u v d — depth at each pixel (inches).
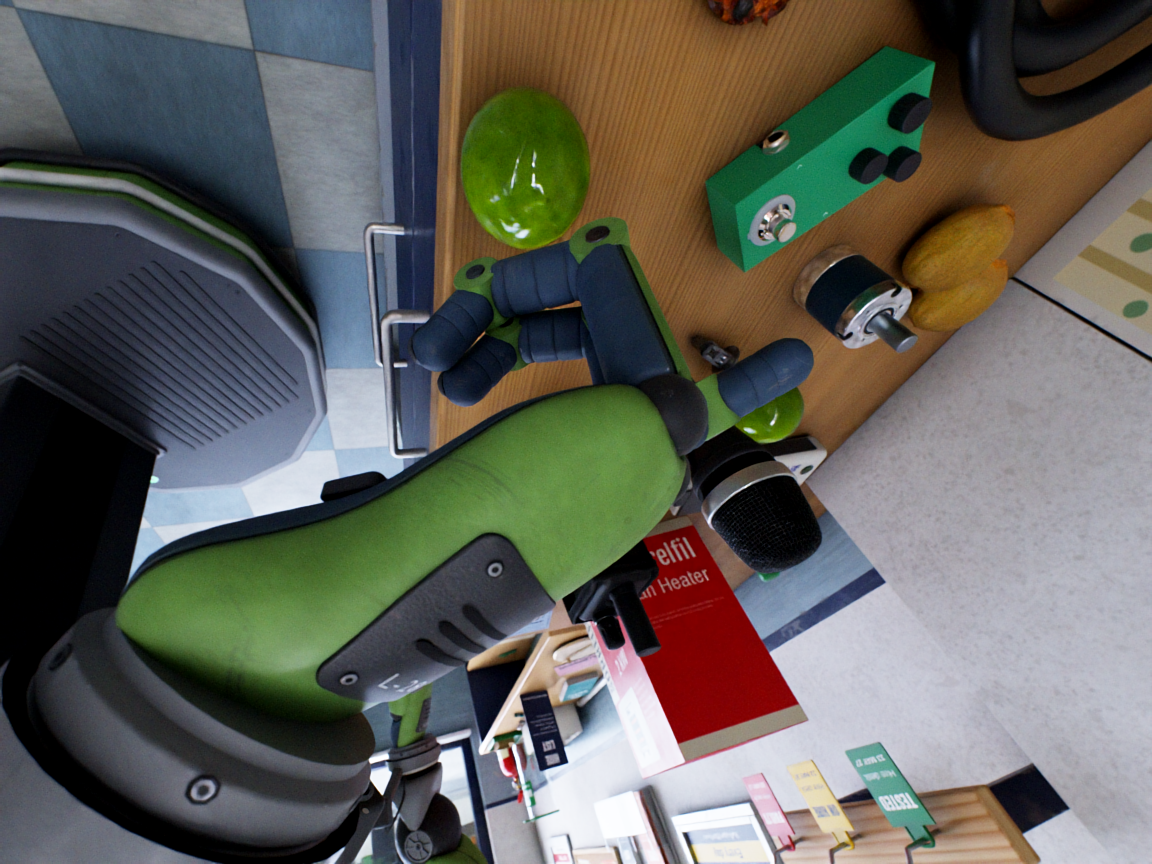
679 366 3.63
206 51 28.29
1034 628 15.40
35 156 27.15
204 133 31.16
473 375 5.45
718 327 13.28
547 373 12.92
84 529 29.87
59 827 2.15
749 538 9.27
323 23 28.66
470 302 5.19
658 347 3.72
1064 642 14.75
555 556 3.26
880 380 17.68
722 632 19.09
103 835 2.18
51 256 26.18
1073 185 12.64
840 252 11.88
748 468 9.42
